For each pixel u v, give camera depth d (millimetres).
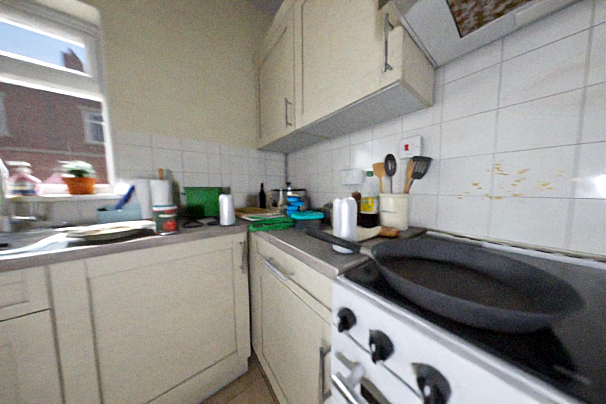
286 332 651
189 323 742
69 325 534
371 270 390
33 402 501
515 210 544
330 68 761
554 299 248
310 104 883
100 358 584
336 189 1148
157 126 1062
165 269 680
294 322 599
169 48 1077
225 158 1308
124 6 950
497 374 183
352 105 694
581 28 442
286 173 1654
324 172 1232
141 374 653
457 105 641
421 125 737
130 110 986
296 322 588
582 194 453
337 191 1142
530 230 523
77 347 547
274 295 719
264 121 1333
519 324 205
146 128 1032
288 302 610
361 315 310
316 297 492
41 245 541
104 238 602
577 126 453
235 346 873
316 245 534
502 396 176
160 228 666
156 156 1062
